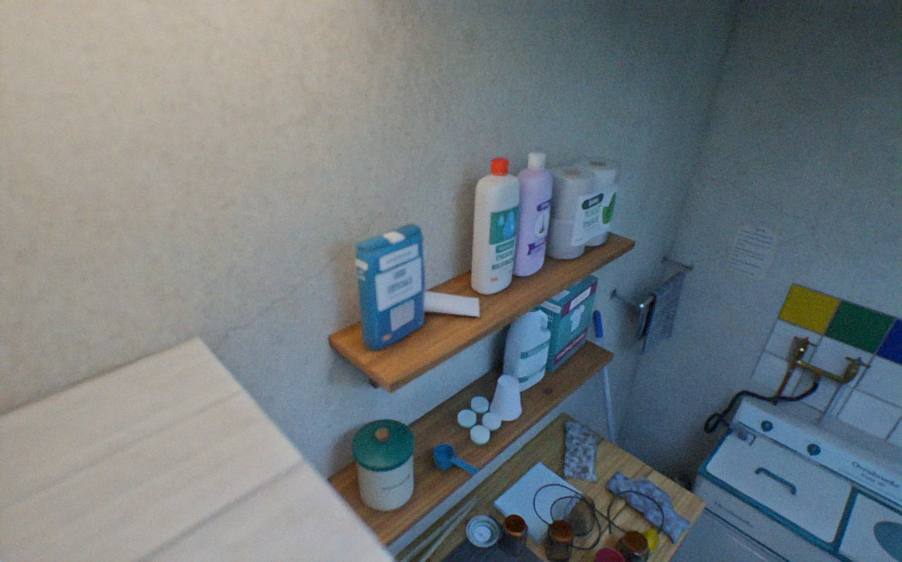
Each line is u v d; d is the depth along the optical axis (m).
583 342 1.437
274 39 0.610
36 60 0.464
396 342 0.853
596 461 1.657
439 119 0.855
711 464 1.768
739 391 2.041
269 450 0.519
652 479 1.598
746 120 1.672
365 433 0.942
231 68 0.588
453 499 1.488
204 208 0.631
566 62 1.045
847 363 1.705
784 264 1.747
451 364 1.187
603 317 1.779
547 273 1.082
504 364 1.251
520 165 1.073
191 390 0.595
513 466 1.633
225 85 0.591
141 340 0.639
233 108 0.608
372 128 0.765
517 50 0.925
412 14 0.735
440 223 0.963
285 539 0.434
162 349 0.664
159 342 0.657
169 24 0.527
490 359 1.312
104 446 0.518
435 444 1.106
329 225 0.779
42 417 0.552
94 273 0.570
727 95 1.686
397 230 0.785
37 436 0.528
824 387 1.787
